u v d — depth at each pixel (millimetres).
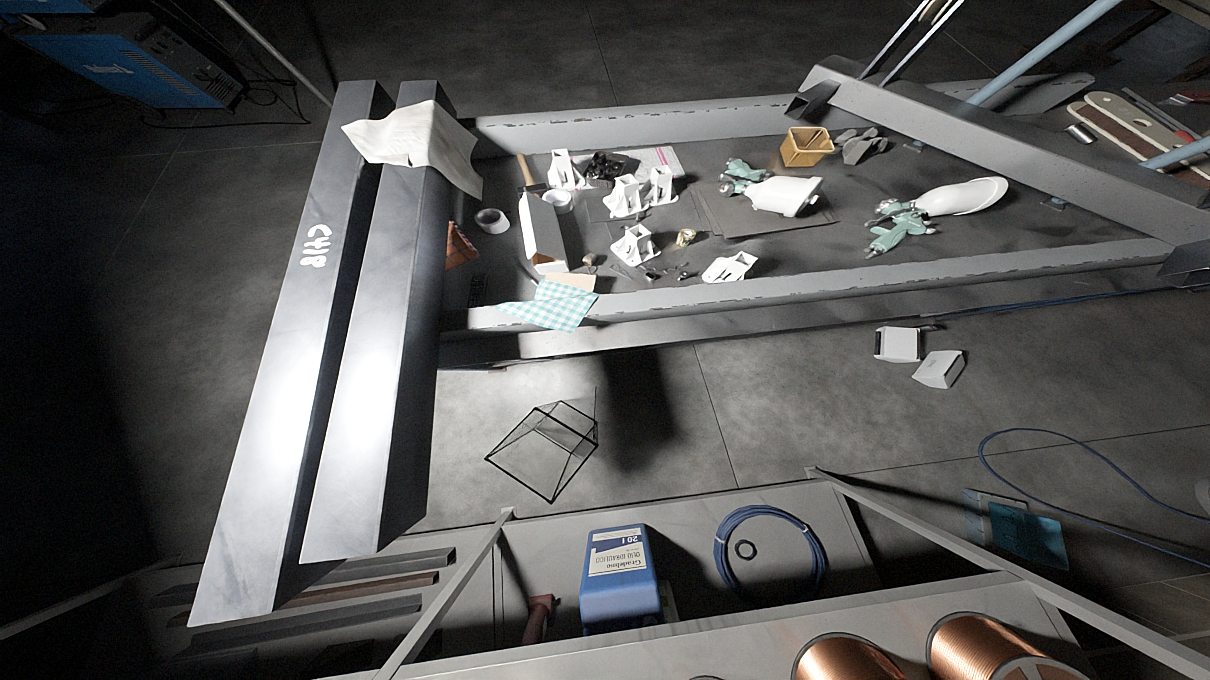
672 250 774
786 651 574
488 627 1004
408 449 422
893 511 918
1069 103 1024
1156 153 884
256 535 351
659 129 879
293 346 446
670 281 736
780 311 702
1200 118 989
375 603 1026
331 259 511
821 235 793
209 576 335
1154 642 474
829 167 898
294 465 381
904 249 774
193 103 2202
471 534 1110
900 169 894
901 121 765
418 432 448
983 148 707
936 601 604
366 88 712
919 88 740
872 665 524
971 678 511
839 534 1108
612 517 1131
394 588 1017
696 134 915
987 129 679
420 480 435
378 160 602
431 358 512
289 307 473
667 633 593
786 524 1121
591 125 837
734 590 1011
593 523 1124
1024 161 680
